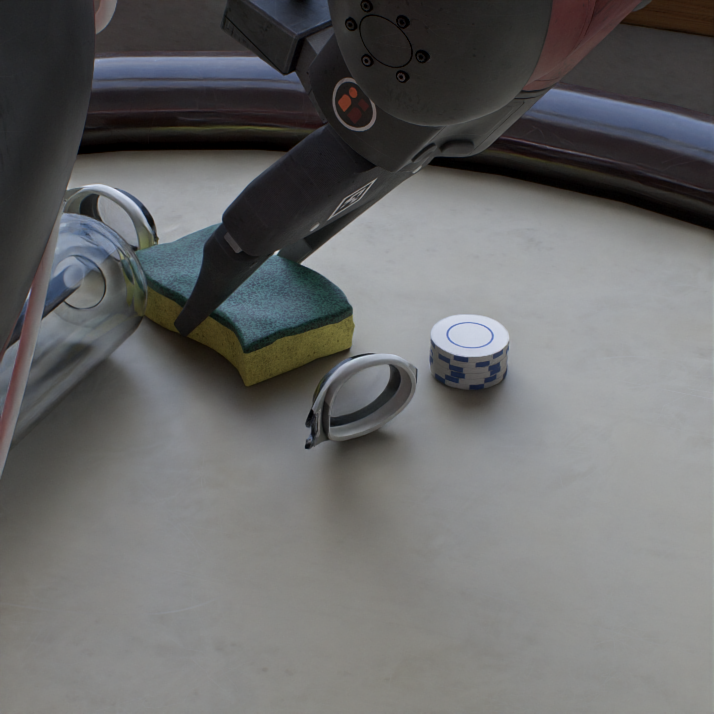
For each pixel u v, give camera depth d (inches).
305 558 30.60
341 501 31.89
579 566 30.57
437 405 34.36
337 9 23.51
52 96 15.65
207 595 29.77
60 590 29.80
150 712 27.55
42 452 32.90
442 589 30.01
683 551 30.95
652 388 34.98
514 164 41.87
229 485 32.21
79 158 42.32
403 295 37.60
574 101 42.13
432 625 29.28
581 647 28.92
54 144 15.83
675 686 28.24
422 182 41.68
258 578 30.15
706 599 29.94
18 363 20.85
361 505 31.81
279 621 29.29
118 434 33.40
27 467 32.52
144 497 31.87
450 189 41.43
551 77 28.95
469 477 32.54
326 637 29.00
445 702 27.85
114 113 42.38
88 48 16.62
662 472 32.77
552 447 33.33
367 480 32.40
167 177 41.64
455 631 29.17
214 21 55.31
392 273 38.32
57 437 33.28
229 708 27.65
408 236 39.62
